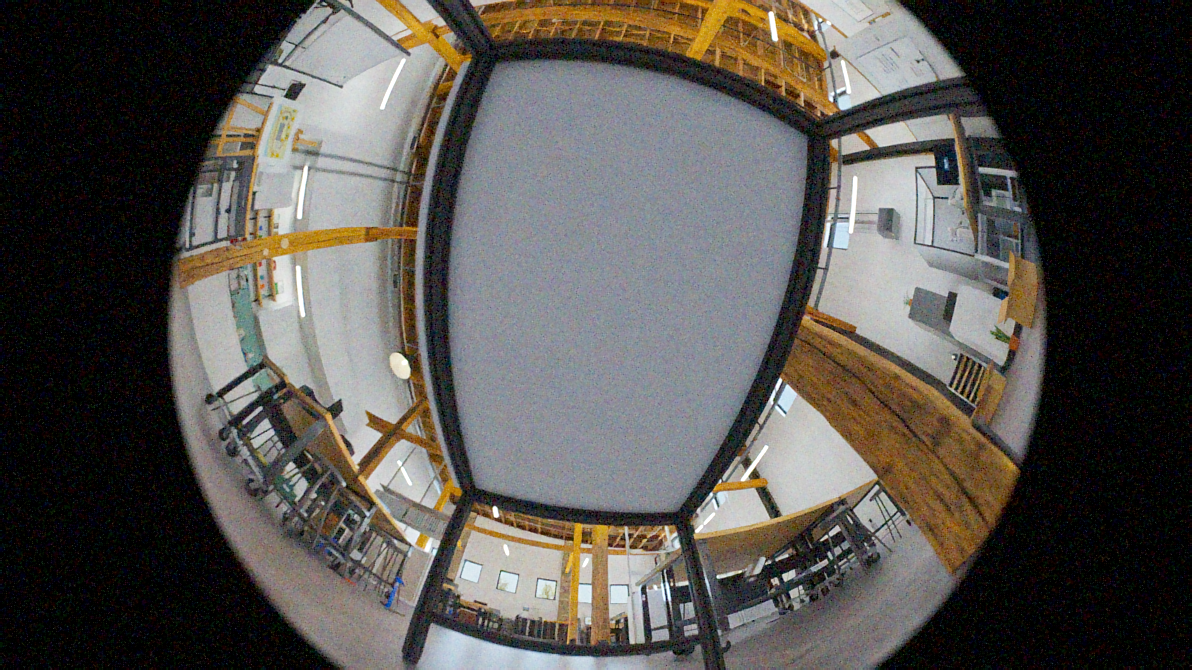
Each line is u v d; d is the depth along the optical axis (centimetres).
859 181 306.6
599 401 60.4
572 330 54.2
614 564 819.8
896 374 31.2
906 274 221.1
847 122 23.8
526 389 59.0
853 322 356.2
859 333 336.9
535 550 822.2
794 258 48.9
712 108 38.0
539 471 69.5
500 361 56.4
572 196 45.1
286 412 97.1
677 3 260.4
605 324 53.9
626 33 331.3
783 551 173.5
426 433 752.4
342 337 299.7
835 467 309.7
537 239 47.8
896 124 140.9
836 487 284.8
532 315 52.9
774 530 136.9
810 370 62.2
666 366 57.5
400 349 516.4
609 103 38.2
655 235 48.0
